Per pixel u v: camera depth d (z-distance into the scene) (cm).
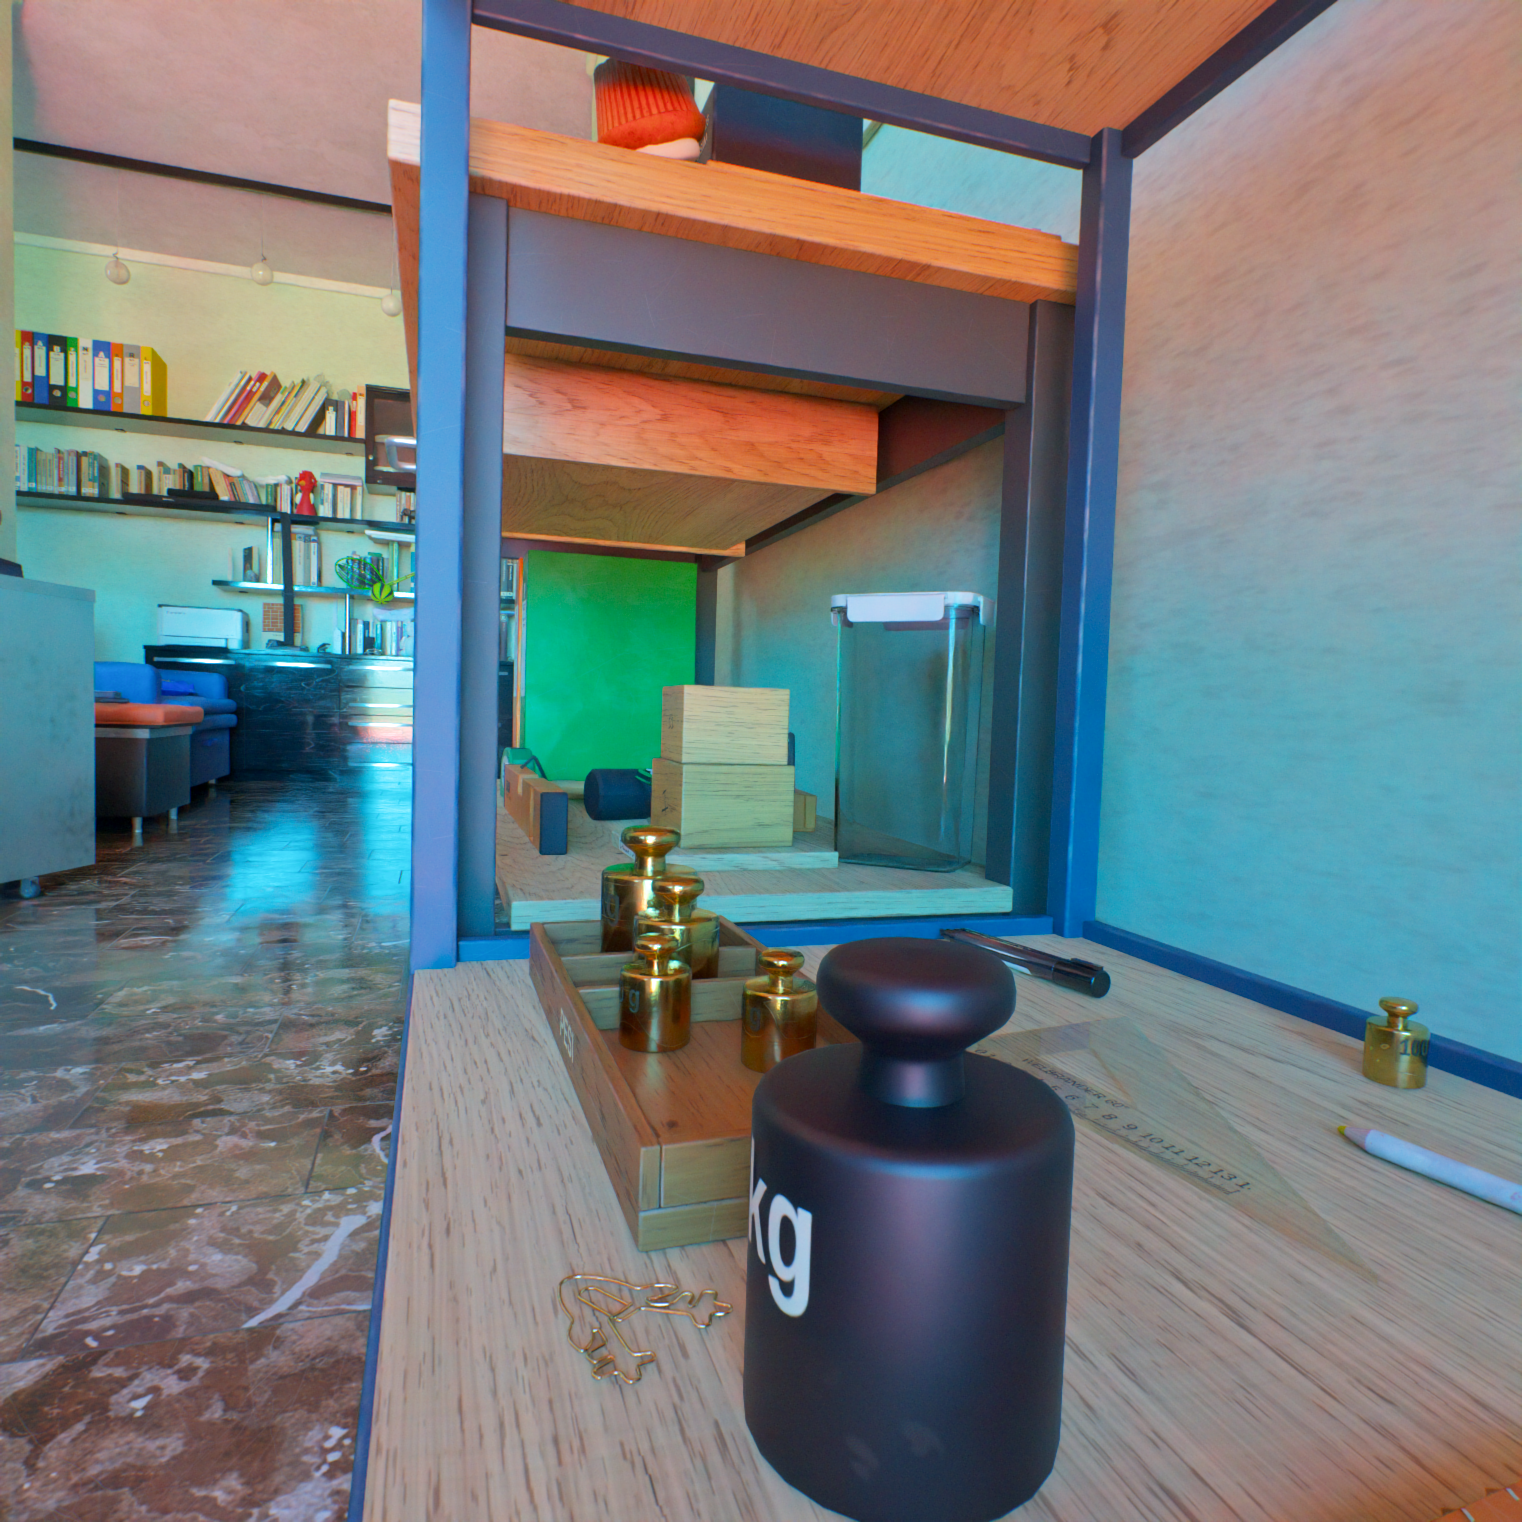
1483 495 49.8
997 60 59.2
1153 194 73.4
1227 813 65.6
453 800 55.0
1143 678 73.7
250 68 372.5
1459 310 51.1
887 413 101.4
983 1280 17.9
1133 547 74.9
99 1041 126.8
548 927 53.9
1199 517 68.4
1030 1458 18.8
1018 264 71.2
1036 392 74.6
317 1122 104.8
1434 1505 19.2
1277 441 62.1
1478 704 49.9
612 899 50.2
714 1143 27.6
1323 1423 21.3
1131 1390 22.2
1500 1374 23.2
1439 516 52.0
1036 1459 18.9
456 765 55.0
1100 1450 20.3
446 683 54.5
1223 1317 25.0
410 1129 34.5
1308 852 59.5
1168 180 71.9
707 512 116.2
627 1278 25.9
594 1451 19.9
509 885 70.3
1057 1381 19.5
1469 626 50.4
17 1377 64.6
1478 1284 26.9
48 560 526.4
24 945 172.7
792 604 147.7
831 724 132.3
